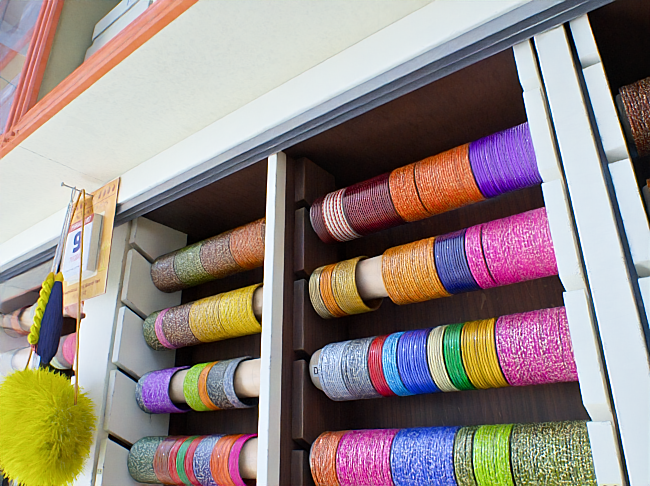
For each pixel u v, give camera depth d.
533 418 0.512
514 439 0.412
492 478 0.410
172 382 0.713
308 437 0.546
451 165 0.524
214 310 0.689
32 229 1.001
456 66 0.505
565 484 0.379
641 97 0.424
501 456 0.409
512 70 0.521
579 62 0.450
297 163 0.677
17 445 0.640
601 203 0.386
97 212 0.833
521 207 0.588
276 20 0.532
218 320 0.683
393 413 0.610
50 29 0.794
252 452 0.585
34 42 0.811
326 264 0.654
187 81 0.620
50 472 0.619
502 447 0.413
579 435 0.386
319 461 0.514
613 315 0.358
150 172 0.765
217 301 0.694
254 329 0.664
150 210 0.794
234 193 0.769
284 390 0.558
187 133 0.722
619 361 0.347
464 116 0.595
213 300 0.704
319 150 0.661
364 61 0.544
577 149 0.410
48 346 0.716
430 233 0.654
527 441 0.404
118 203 0.804
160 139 0.735
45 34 0.788
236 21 0.533
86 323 0.825
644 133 0.426
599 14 0.451
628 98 0.431
